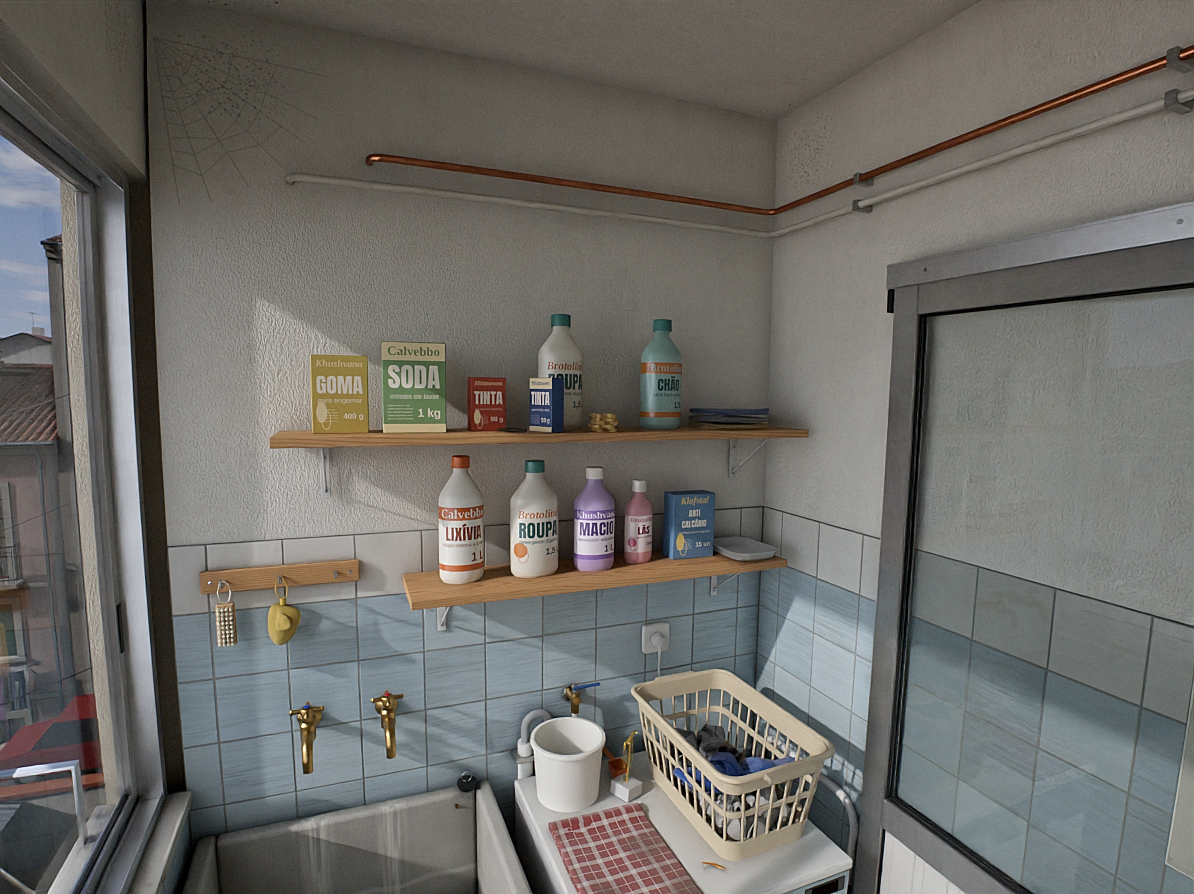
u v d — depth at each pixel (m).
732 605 1.842
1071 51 1.023
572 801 1.448
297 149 1.306
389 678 1.484
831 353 1.582
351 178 1.352
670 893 1.204
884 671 1.374
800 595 1.704
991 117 1.163
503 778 1.621
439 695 1.534
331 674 1.433
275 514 1.362
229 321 1.292
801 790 1.408
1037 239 1.032
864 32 1.293
